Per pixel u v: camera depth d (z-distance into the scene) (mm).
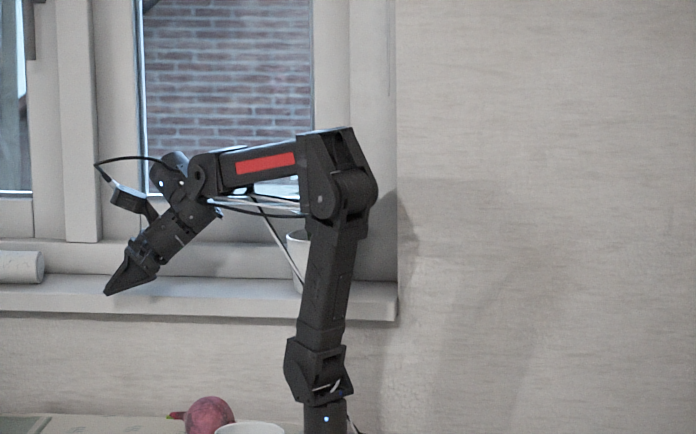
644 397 2937
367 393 3002
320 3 3008
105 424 2975
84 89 3060
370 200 2738
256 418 3038
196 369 3036
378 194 3023
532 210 2905
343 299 2784
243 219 3097
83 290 3025
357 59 2984
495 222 2917
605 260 2903
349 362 2996
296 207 3080
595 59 2845
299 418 3027
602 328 2925
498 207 2911
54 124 3112
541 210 2903
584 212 2893
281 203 3091
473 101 2884
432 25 2871
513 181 2900
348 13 3004
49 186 3135
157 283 3061
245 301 2970
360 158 2748
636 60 2836
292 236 3009
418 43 2879
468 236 2927
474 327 2955
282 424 2962
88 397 3073
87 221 3103
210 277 3093
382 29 2969
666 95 2840
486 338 2956
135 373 3053
